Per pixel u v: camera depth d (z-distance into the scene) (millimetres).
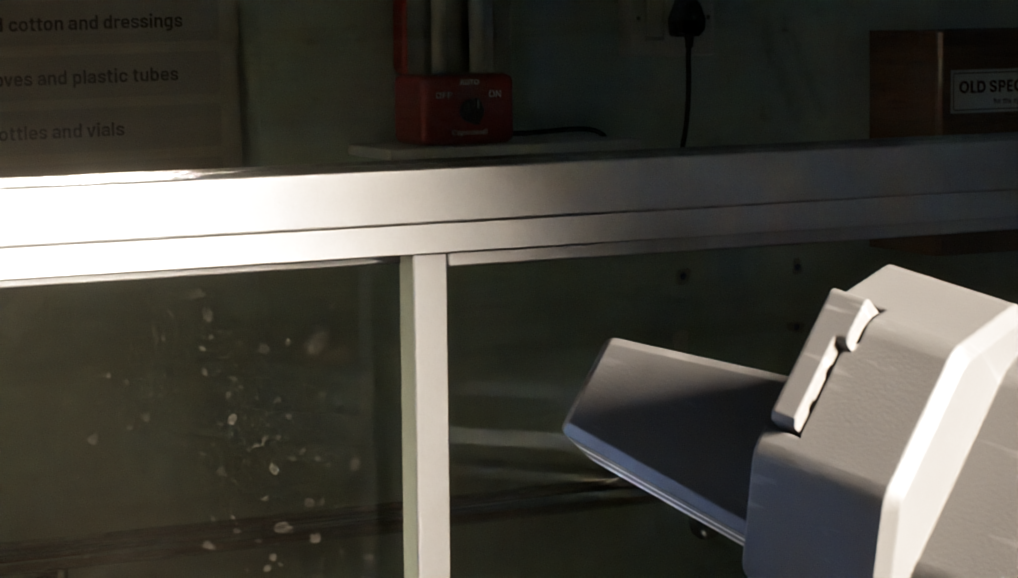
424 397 1100
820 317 352
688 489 409
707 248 1155
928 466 342
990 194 1210
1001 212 1214
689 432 414
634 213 1128
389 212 1077
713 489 407
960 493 350
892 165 1185
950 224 1212
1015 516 345
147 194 1031
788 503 349
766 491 351
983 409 353
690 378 419
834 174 1172
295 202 1059
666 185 1134
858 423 344
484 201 1096
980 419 354
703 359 421
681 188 1137
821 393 349
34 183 1028
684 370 420
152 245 1034
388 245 1078
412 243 1083
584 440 424
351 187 1069
